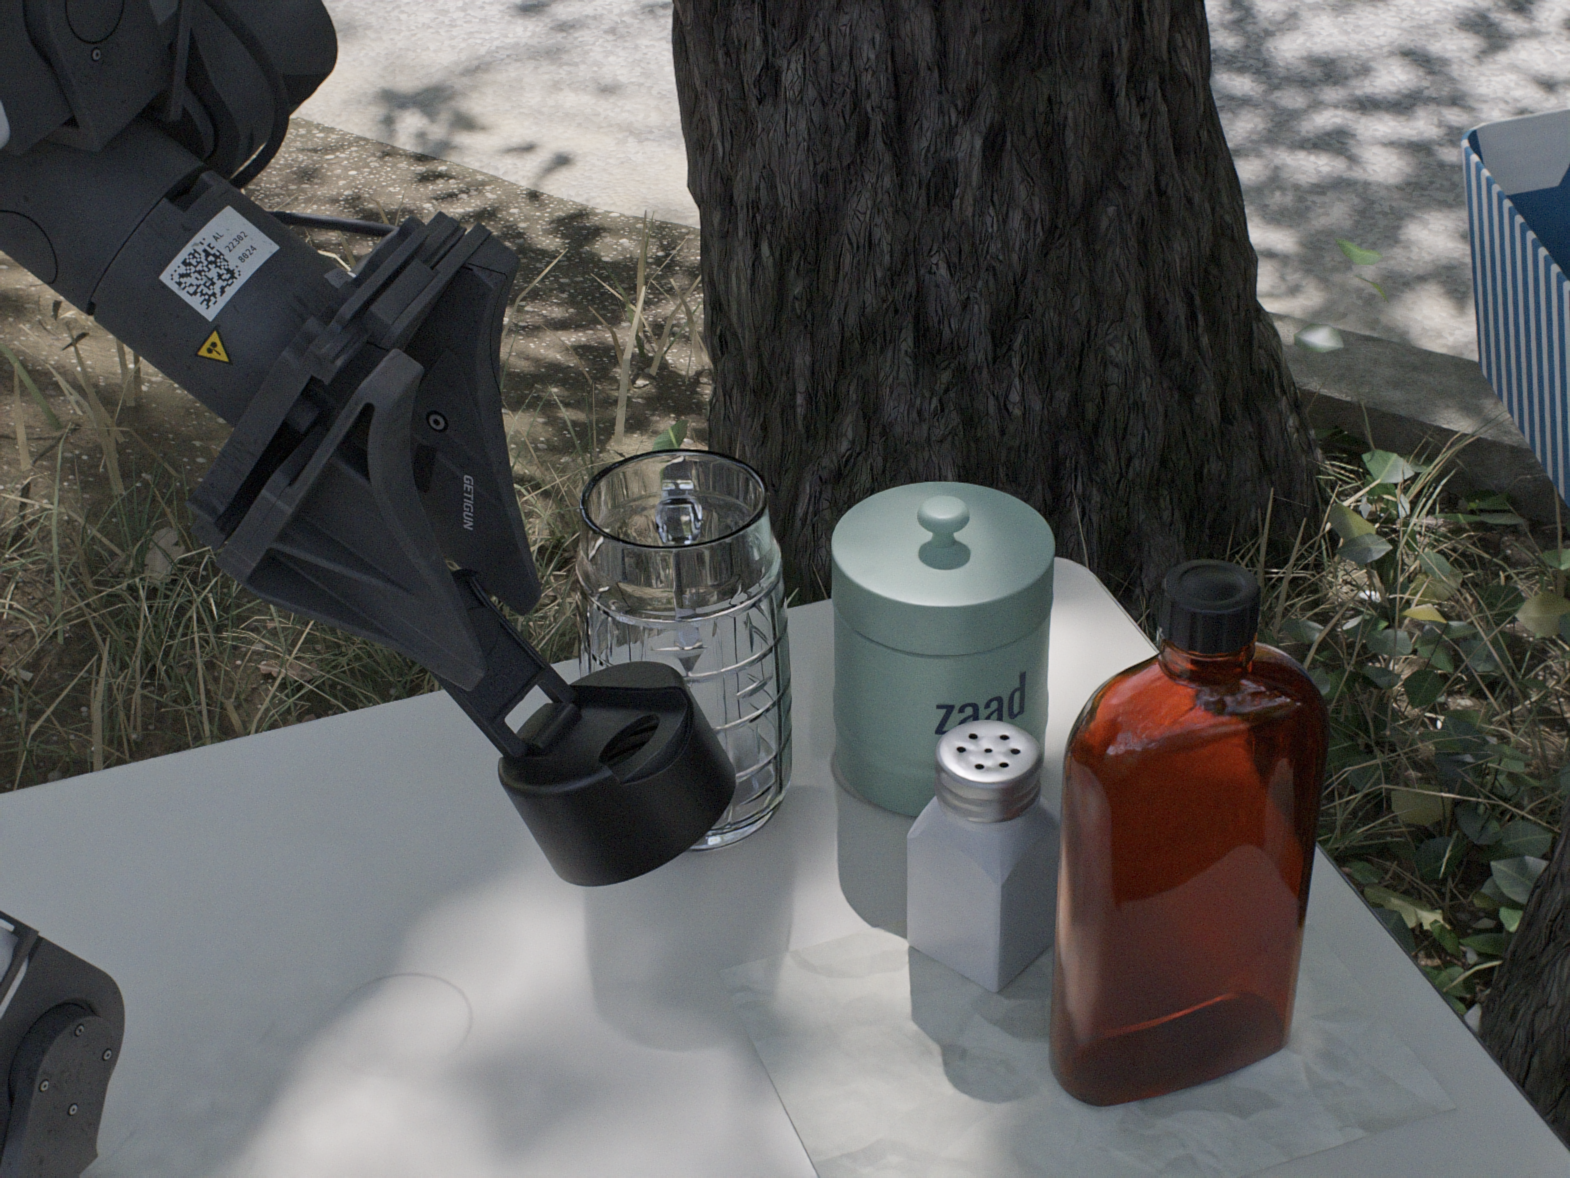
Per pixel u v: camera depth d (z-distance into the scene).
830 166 1.988
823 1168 0.885
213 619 2.070
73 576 2.073
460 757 1.082
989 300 2.011
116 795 1.067
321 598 0.757
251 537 0.731
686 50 2.124
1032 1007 0.948
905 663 0.995
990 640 0.988
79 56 0.664
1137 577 2.127
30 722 1.950
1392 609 2.260
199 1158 0.898
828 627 1.153
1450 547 2.382
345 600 0.761
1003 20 1.919
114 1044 0.791
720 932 0.988
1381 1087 0.910
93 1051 0.783
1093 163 1.992
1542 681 2.057
